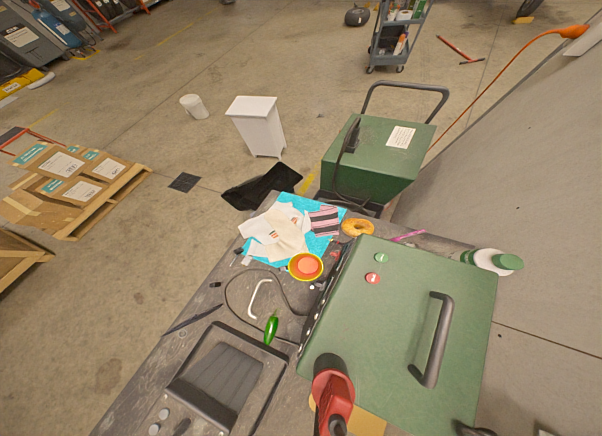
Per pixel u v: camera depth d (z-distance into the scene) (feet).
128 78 9.427
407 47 7.052
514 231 1.339
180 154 6.601
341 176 3.207
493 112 2.541
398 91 6.987
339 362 0.760
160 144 6.943
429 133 2.937
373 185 3.127
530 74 2.159
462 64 7.339
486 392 1.009
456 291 0.880
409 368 0.763
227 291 1.587
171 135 7.113
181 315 1.538
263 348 1.316
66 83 9.830
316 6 11.151
